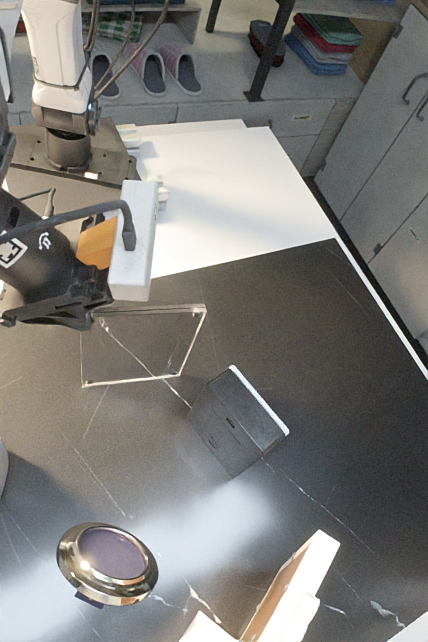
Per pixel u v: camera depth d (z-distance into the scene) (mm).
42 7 405
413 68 1456
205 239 772
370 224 1811
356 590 565
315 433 653
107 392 600
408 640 551
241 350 685
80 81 527
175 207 788
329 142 1919
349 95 1763
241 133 931
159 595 507
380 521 617
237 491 585
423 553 611
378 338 769
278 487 601
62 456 549
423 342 1744
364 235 1853
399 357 761
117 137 764
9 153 260
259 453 494
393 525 619
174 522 547
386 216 1730
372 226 1804
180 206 792
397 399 720
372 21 2059
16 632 452
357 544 594
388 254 1766
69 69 494
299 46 1776
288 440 637
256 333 707
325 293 785
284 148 1837
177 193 804
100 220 373
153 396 614
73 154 663
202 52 1638
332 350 731
